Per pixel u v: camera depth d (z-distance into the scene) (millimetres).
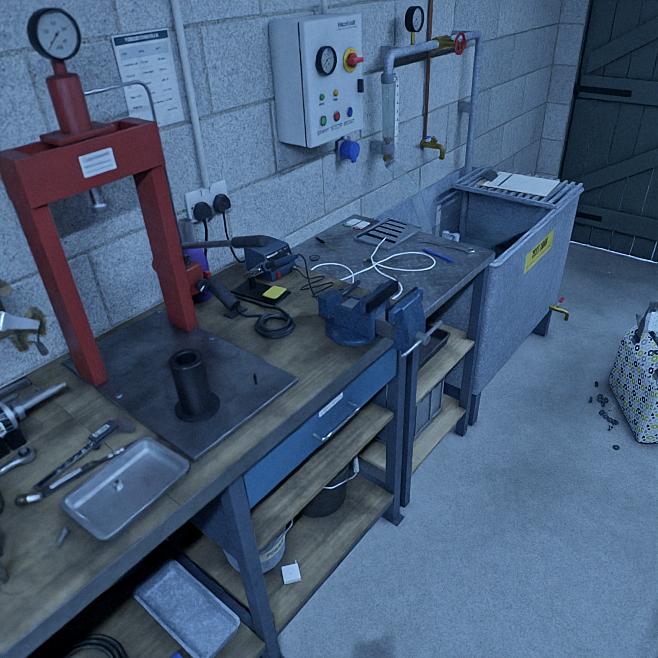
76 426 1128
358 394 1406
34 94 1102
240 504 1142
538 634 1587
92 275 1345
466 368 2077
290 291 1540
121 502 955
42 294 1259
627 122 3156
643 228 3355
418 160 2388
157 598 1570
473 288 1884
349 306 1329
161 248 1264
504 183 2431
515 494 2013
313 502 1723
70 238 1269
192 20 1323
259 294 1534
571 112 3315
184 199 1488
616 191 3378
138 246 1422
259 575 1307
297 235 1913
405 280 1674
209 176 1528
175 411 1128
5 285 1029
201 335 1367
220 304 1511
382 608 1680
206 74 1411
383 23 1895
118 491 976
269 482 1212
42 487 989
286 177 1774
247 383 1202
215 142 1505
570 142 3418
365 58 1883
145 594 1578
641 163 3193
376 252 1842
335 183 1986
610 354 2677
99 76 1194
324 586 1750
